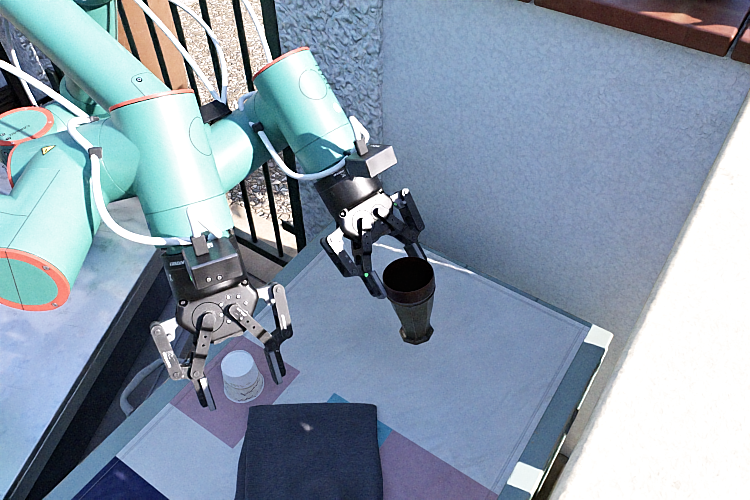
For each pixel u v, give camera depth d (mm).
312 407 823
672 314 403
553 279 1027
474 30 819
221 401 849
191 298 588
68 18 758
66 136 579
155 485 770
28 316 1081
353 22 913
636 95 747
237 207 1892
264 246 1639
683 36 658
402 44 904
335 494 733
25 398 972
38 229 508
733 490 325
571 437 1289
